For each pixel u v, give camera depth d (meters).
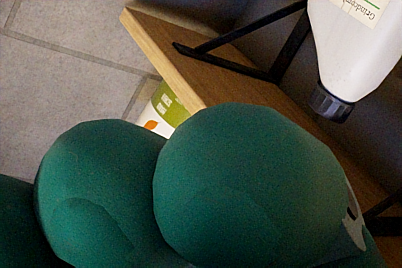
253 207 0.055
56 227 0.063
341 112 0.498
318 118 0.660
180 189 0.058
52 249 0.066
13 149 0.743
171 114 0.633
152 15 0.758
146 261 0.065
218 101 0.547
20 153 0.752
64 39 0.709
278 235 0.055
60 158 0.066
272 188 0.055
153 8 0.754
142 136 0.069
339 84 0.490
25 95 0.716
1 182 0.069
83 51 0.731
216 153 0.058
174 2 0.766
